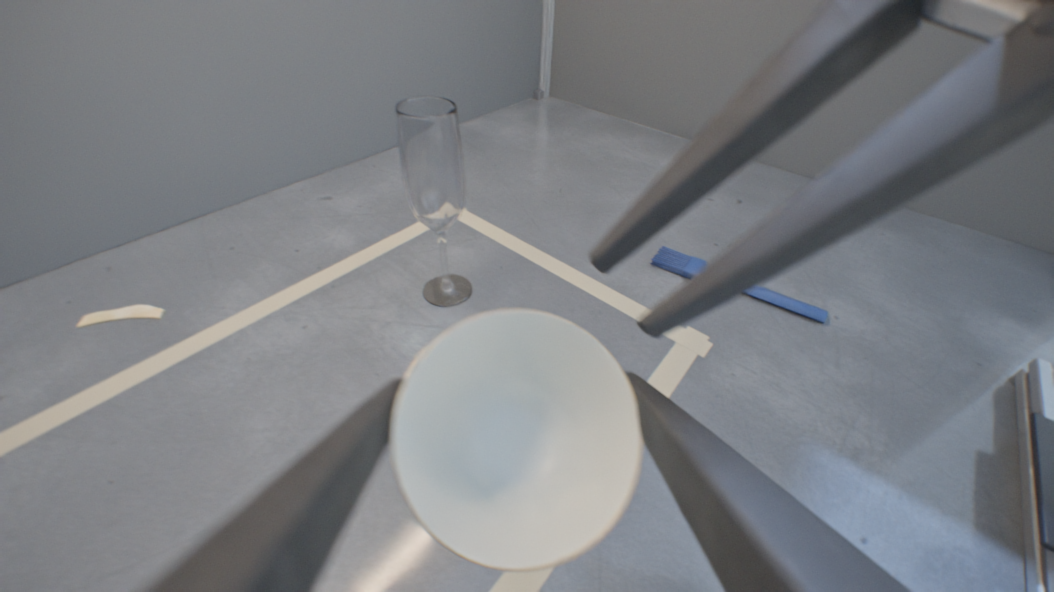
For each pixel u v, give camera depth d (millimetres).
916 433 401
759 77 143
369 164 751
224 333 451
